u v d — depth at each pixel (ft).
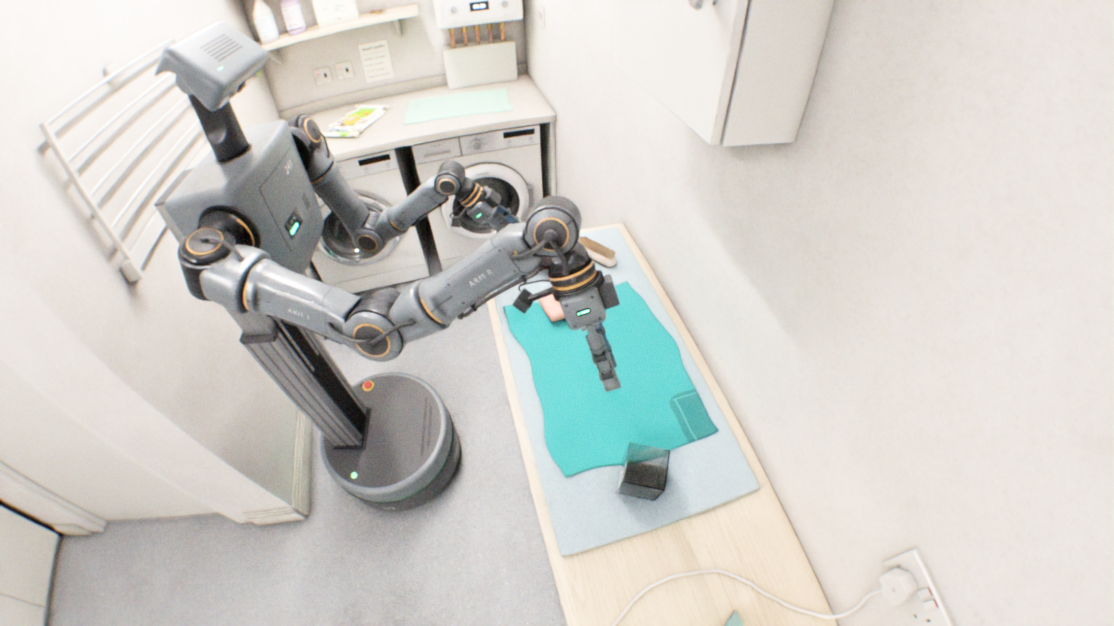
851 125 1.432
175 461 3.345
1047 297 0.794
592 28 3.815
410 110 6.210
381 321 1.912
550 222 1.630
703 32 1.500
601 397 2.948
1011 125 0.796
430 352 6.763
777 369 2.306
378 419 5.028
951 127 1.007
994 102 0.827
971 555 1.067
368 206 6.278
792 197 1.905
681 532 2.344
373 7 5.689
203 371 3.572
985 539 1.014
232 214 2.010
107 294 2.387
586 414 2.864
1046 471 0.800
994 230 0.945
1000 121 0.828
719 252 2.699
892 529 1.503
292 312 1.955
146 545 4.303
